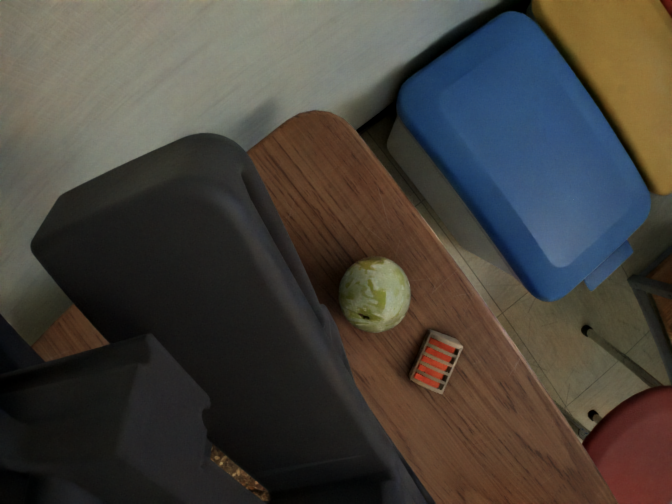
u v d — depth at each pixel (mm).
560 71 565
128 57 160
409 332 314
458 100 564
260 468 62
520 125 568
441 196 795
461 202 646
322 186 304
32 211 208
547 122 569
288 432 56
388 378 317
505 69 561
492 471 326
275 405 53
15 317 329
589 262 591
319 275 309
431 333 306
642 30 558
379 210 306
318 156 302
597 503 333
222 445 58
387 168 998
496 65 560
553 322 1039
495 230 588
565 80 566
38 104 139
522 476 327
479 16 622
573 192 578
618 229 586
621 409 612
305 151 301
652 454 604
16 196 181
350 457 61
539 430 324
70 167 203
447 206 811
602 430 611
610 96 572
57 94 144
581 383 1056
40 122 150
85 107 168
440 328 314
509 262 605
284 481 65
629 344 1051
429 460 324
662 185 586
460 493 327
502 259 659
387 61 512
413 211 307
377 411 319
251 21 207
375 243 308
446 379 300
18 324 352
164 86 206
